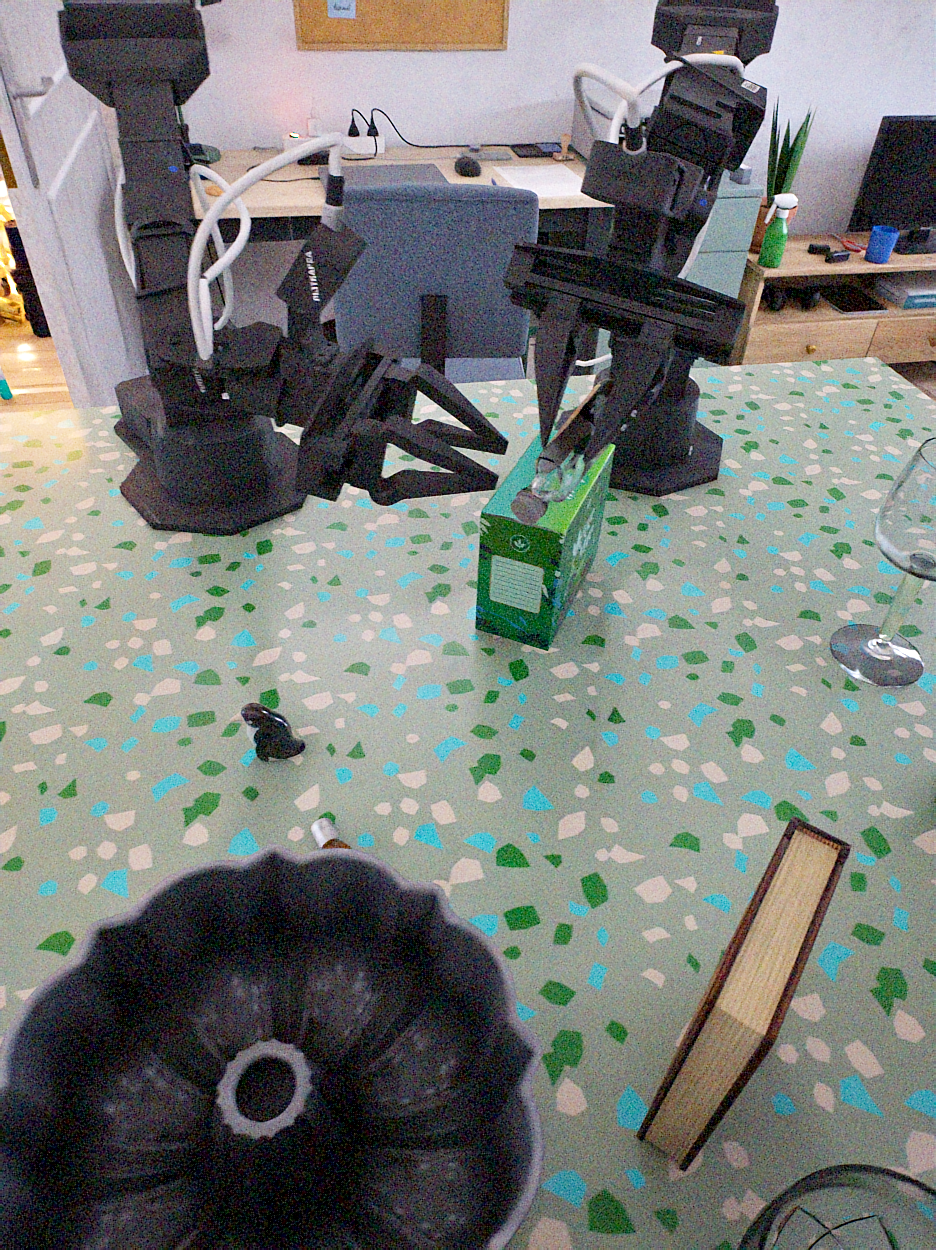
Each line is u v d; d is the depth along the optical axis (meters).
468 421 0.553
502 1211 0.391
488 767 0.650
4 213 3.670
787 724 0.691
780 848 0.399
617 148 0.424
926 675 0.739
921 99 2.715
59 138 1.763
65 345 1.686
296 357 0.503
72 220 1.793
